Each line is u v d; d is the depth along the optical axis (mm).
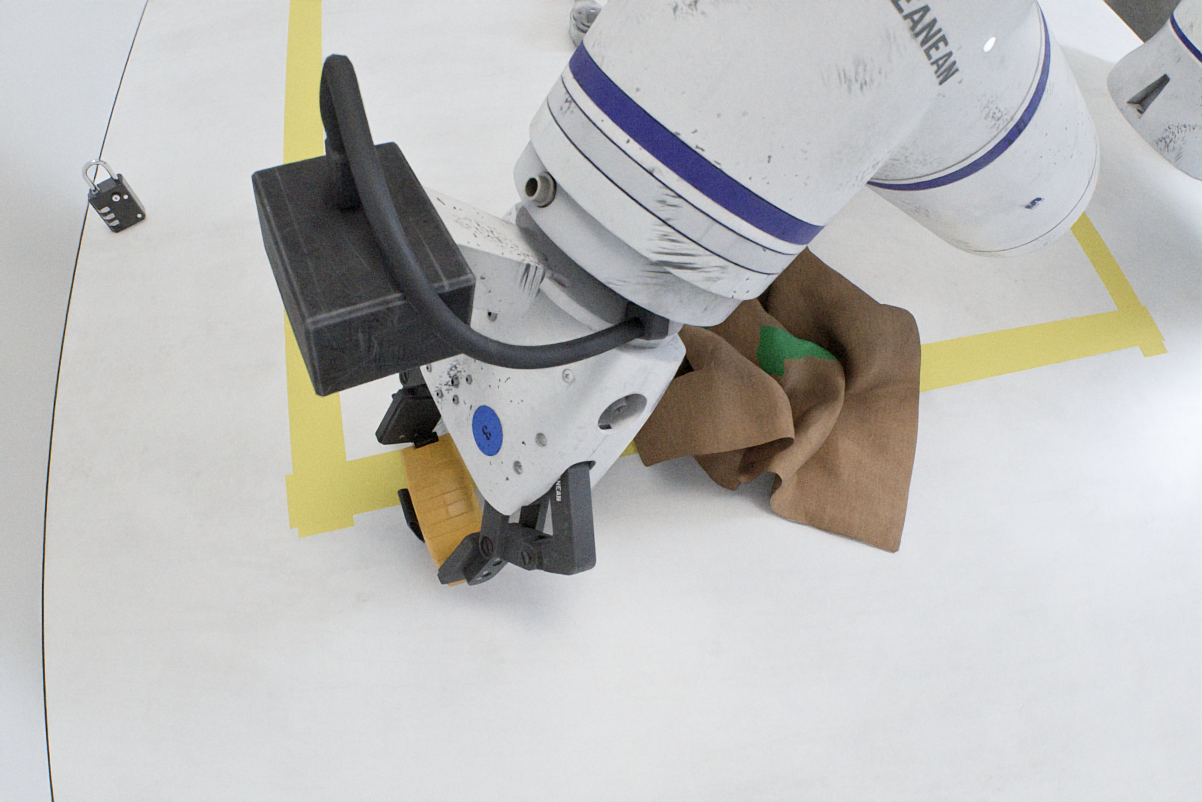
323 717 356
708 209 175
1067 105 188
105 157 523
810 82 147
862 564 388
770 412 339
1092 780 335
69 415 424
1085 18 649
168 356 440
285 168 177
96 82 516
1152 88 532
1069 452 416
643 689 363
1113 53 622
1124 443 419
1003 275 472
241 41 580
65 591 378
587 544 272
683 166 169
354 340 165
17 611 347
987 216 229
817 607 379
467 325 183
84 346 445
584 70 176
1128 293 472
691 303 205
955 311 457
